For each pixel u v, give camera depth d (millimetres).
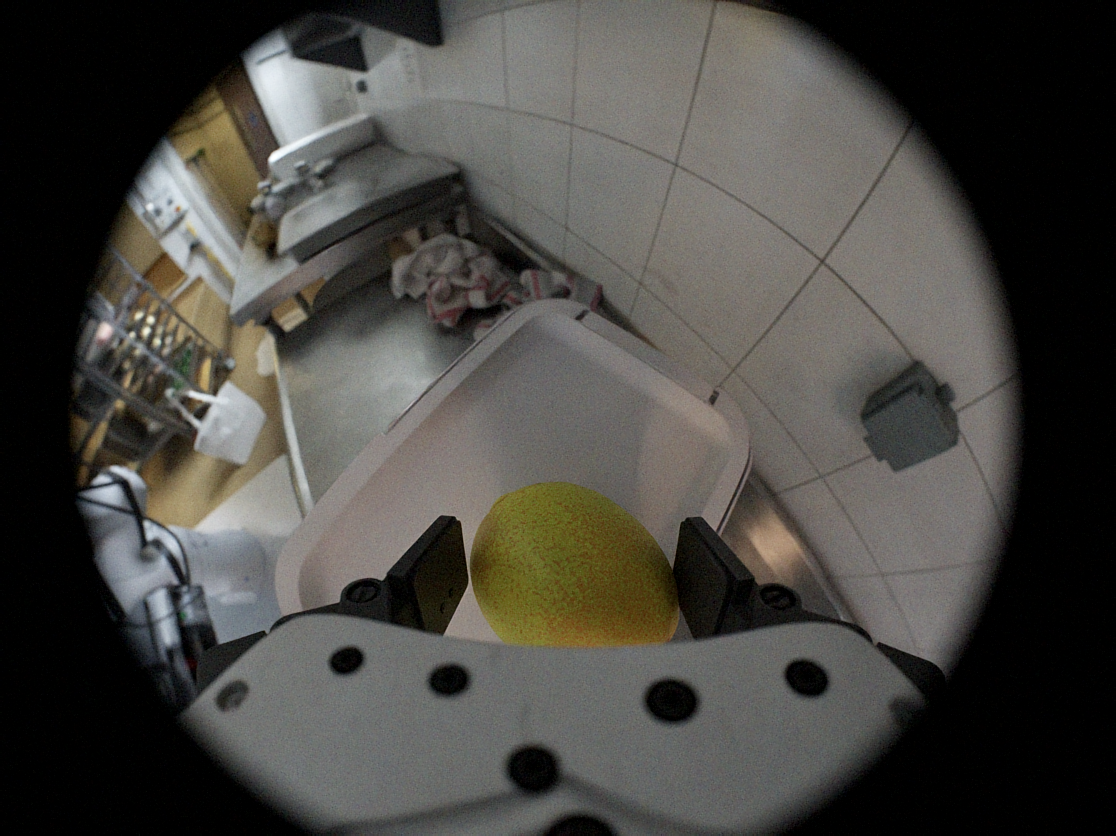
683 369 187
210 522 483
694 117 202
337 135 926
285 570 128
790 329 269
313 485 489
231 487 1319
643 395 194
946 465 143
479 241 791
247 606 414
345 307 688
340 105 1344
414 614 67
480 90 402
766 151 174
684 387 181
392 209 635
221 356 1545
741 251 270
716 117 185
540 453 177
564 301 210
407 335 638
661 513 162
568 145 365
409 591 66
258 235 583
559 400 191
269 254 628
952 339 111
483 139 517
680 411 187
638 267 427
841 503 292
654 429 184
